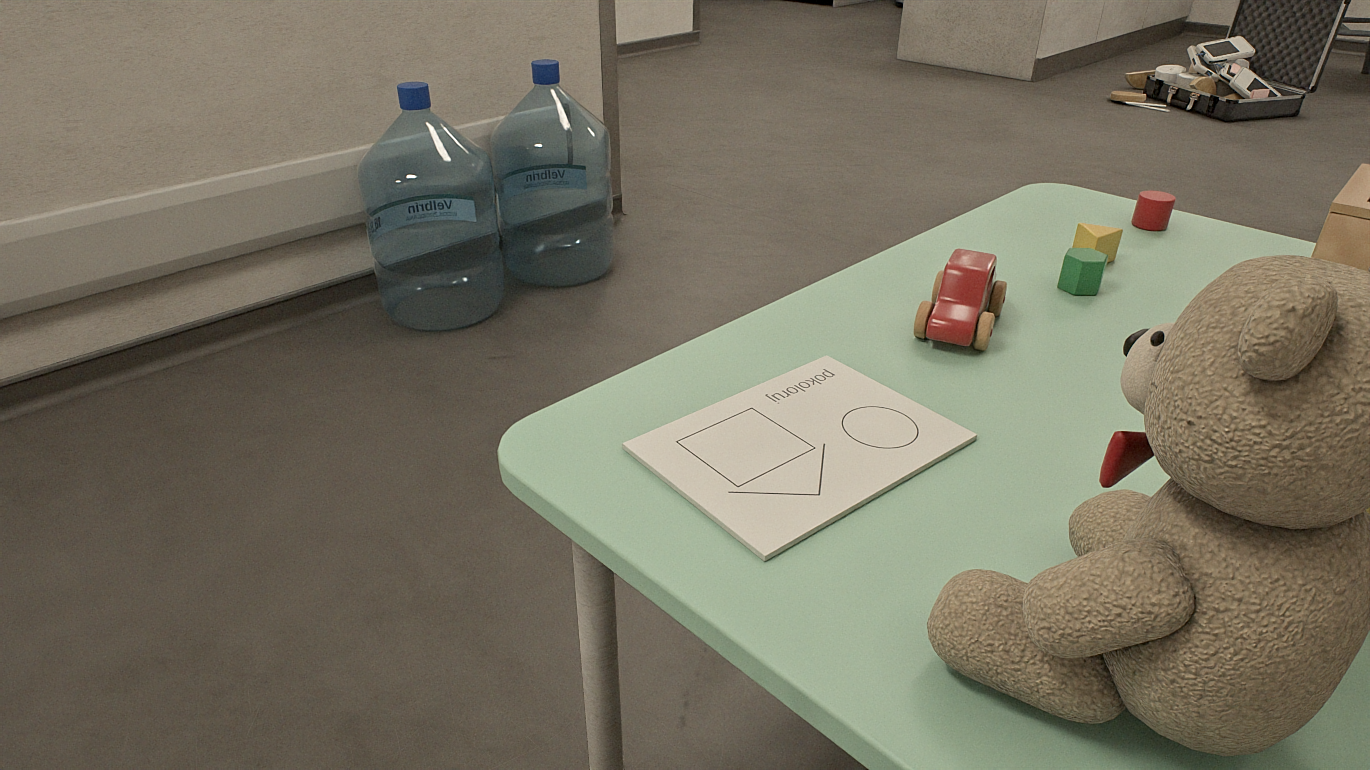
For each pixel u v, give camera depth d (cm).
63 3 142.5
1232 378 31.6
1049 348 76.0
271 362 175.1
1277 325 28.6
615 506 57.6
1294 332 28.6
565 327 188.0
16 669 109.0
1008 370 72.8
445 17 188.5
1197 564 35.5
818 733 101.0
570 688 106.5
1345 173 278.5
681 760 98.0
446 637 113.5
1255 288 32.8
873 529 55.6
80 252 155.3
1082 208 106.1
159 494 138.9
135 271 162.6
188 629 114.7
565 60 213.7
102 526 132.3
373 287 200.0
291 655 110.9
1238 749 38.0
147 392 165.3
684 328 187.5
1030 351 75.6
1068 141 309.9
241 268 178.0
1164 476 60.3
